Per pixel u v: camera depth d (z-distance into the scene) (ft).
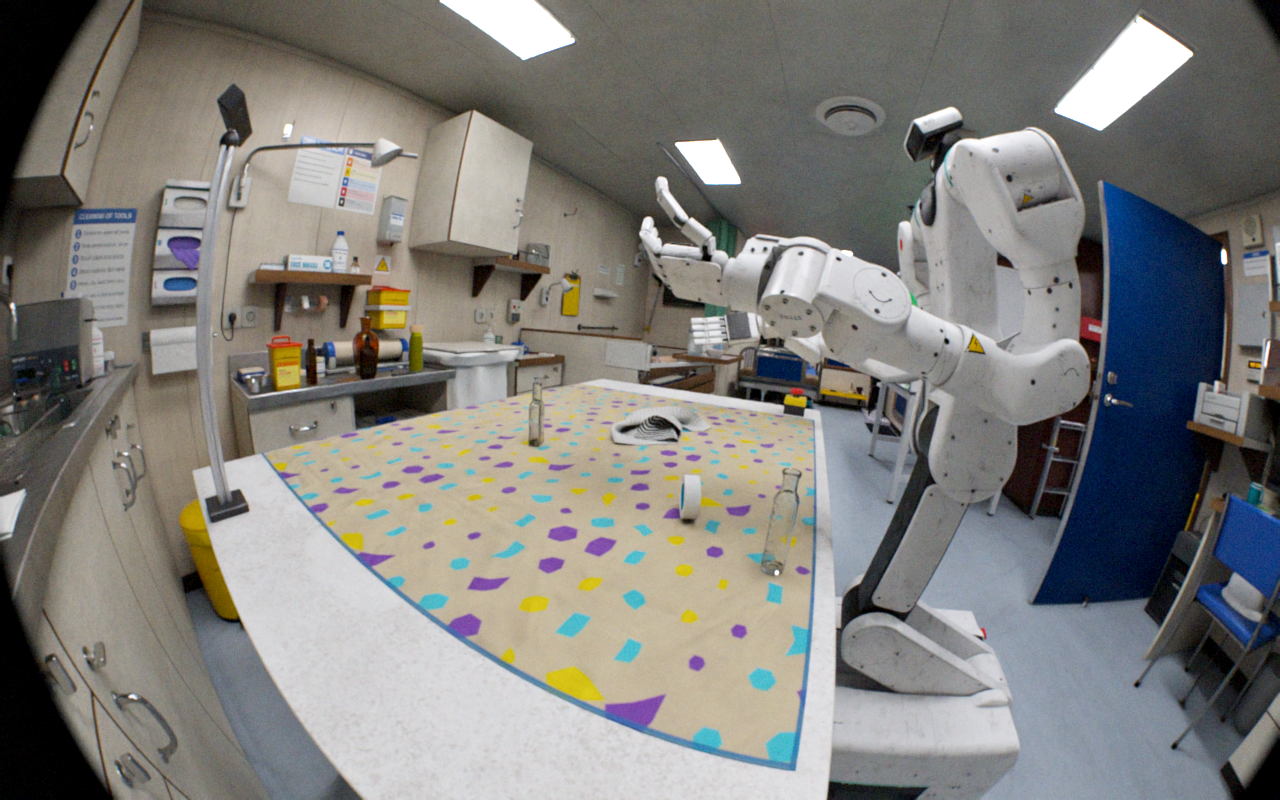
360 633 0.655
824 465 2.427
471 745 0.480
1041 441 6.799
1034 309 1.162
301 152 3.021
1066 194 0.939
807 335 1.434
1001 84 2.818
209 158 1.771
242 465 1.178
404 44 3.065
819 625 0.960
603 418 3.138
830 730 0.593
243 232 2.598
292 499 1.101
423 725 0.485
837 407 20.493
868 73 3.690
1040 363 1.058
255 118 2.158
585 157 7.832
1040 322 1.136
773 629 0.946
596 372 7.819
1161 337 2.708
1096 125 2.379
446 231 4.877
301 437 2.916
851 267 1.254
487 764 0.448
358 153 3.886
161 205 1.342
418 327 4.561
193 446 2.242
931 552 1.903
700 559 1.298
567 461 2.112
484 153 5.028
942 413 1.722
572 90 4.980
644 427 2.798
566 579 1.100
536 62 4.120
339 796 1.057
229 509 0.805
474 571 1.045
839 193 8.375
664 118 5.919
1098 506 3.374
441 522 1.277
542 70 4.343
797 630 0.939
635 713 0.645
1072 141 3.053
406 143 4.620
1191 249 2.141
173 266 1.655
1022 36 1.884
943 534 1.870
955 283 1.721
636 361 7.469
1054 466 6.676
